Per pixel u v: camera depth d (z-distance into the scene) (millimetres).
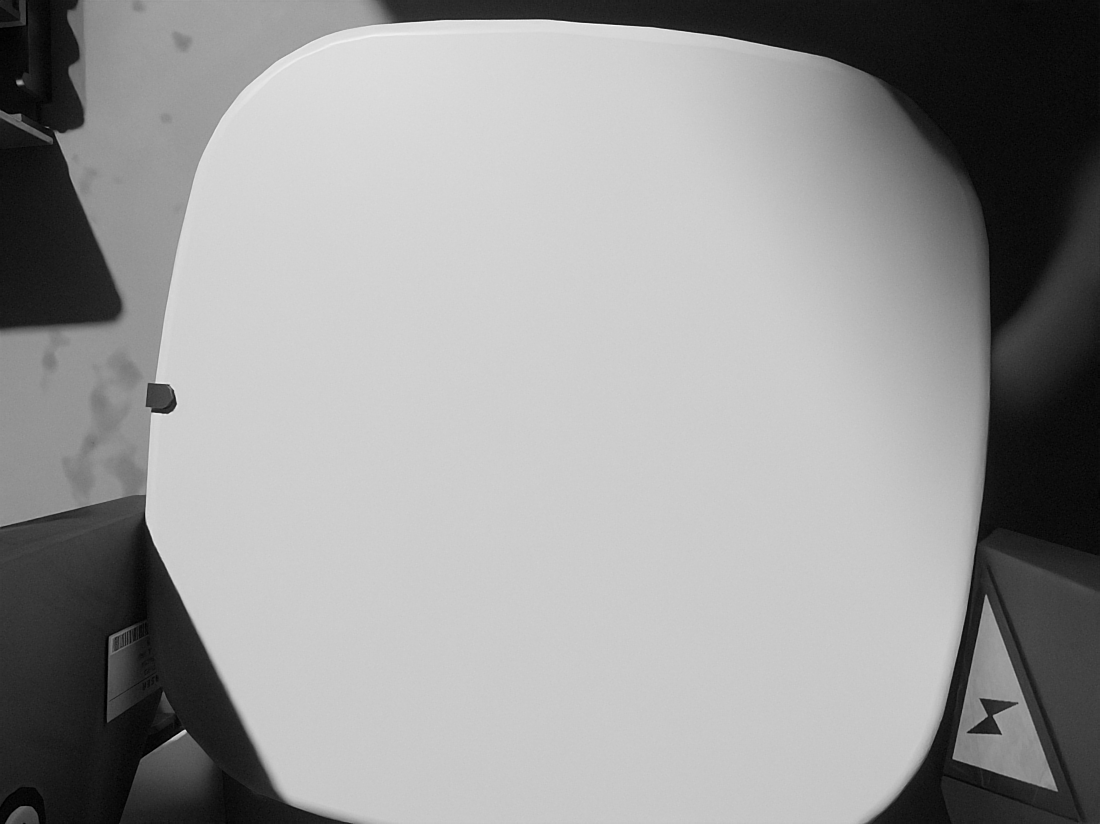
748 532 84
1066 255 138
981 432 83
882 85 84
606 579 85
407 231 87
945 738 89
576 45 86
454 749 86
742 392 84
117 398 148
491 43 87
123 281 149
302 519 87
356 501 87
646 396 85
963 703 85
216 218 88
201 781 138
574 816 85
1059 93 139
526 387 86
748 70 85
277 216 88
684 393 85
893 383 84
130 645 86
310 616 87
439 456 86
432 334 87
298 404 87
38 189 150
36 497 149
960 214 83
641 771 84
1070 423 138
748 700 84
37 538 75
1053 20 139
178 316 88
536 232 86
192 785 135
